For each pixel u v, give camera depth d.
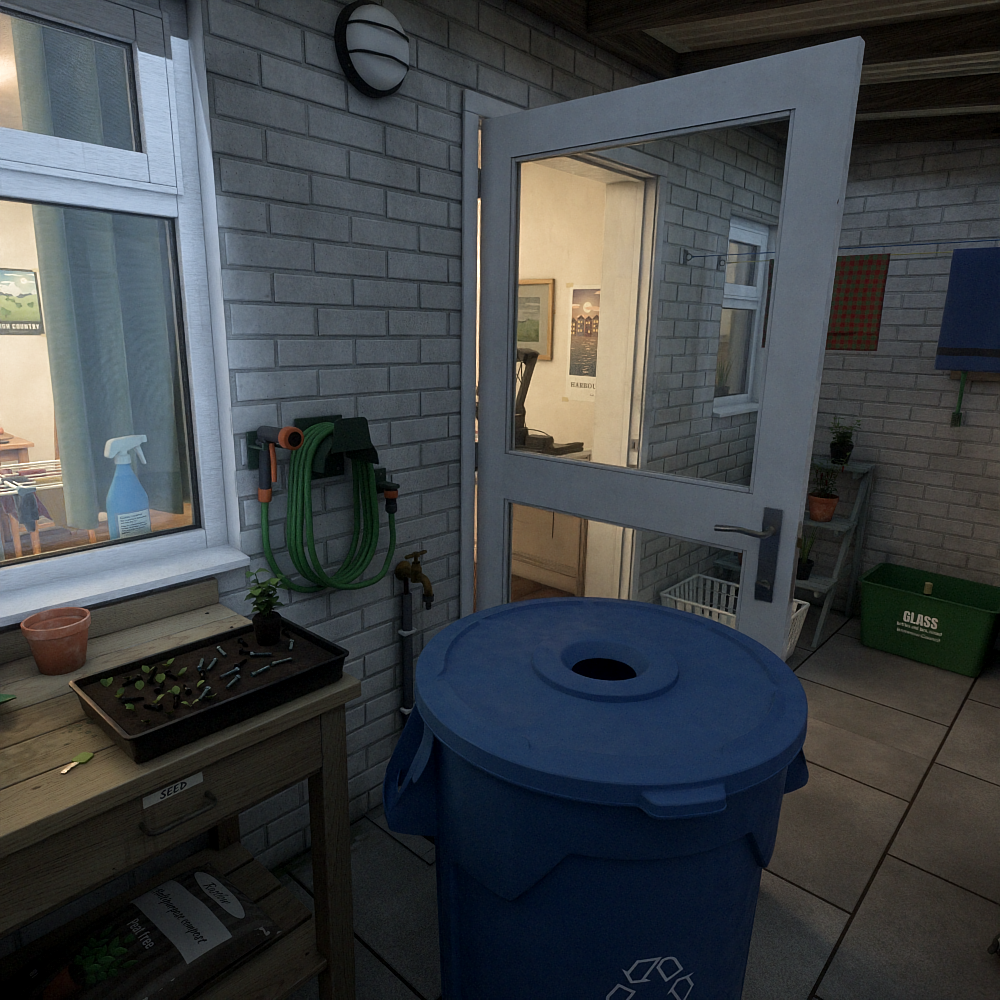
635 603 1.597
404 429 2.011
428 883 1.905
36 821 0.927
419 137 1.872
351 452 1.847
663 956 1.093
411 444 2.047
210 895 1.474
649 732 1.087
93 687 1.176
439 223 1.974
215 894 1.480
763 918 1.814
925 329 3.336
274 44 1.543
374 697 2.114
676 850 1.020
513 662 1.305
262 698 1.176
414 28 1.801
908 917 1.827
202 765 1.091
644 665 1.294
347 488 1.899
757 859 1.156
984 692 2.986
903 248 3.341
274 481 1.651
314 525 1.841
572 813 1.009
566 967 1.104
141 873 1.654
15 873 0.932
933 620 3.156
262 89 1.545
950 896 1.898
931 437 3.399
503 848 1.080
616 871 1.041
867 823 2.173
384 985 1.610
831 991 1.618
